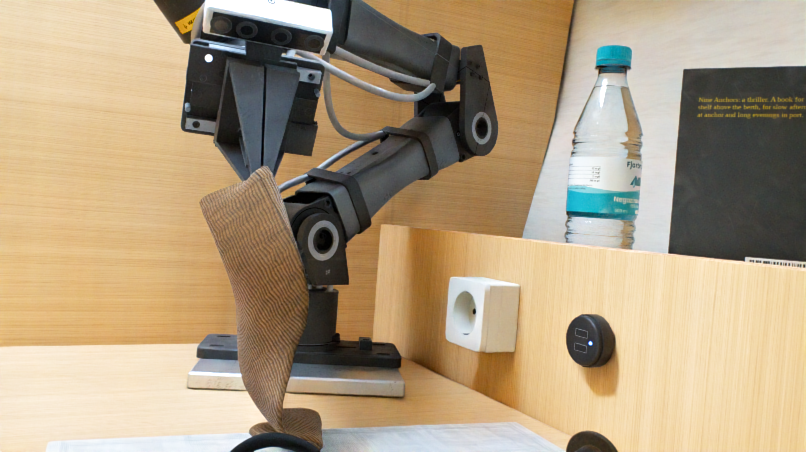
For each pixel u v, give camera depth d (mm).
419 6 898
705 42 793
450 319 653
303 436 450
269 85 509
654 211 784
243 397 580
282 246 446
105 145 743
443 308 740
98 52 735
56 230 726
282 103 507
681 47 824
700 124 548
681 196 553
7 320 711
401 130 781
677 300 470
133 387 586
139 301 766
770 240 525
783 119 522
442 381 689
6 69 699
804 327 391
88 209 739
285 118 504
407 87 792
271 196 462
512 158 974
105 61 738
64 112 724
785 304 402
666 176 785
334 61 851
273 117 501
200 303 796
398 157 739
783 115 522
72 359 667
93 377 608
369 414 558
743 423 421
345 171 725
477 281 622
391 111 888
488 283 615
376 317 885
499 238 657
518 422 567
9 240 708
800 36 688
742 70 535
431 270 767
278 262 445
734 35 759
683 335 464
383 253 877
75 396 548
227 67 509
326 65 632
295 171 837
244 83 502
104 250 748
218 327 806
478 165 950
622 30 919
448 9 917
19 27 702
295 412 498
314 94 568
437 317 750
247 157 484
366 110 873
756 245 529
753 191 530
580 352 528
